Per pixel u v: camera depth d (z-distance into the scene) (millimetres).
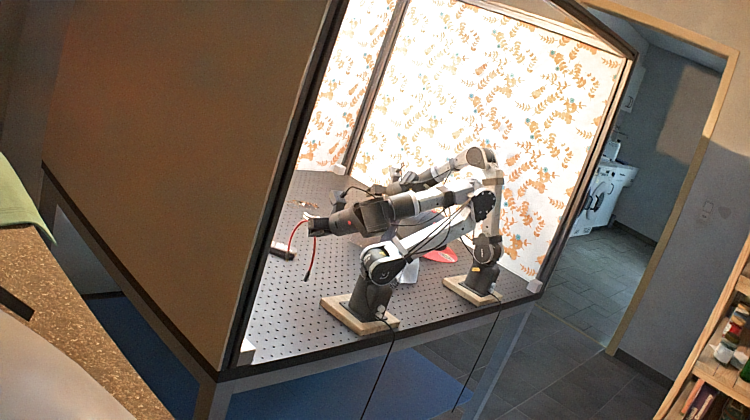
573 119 2086
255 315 1344
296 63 956
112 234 1368
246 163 1034
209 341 1110
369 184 2690
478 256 1849
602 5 3749
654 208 7822
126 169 1320
